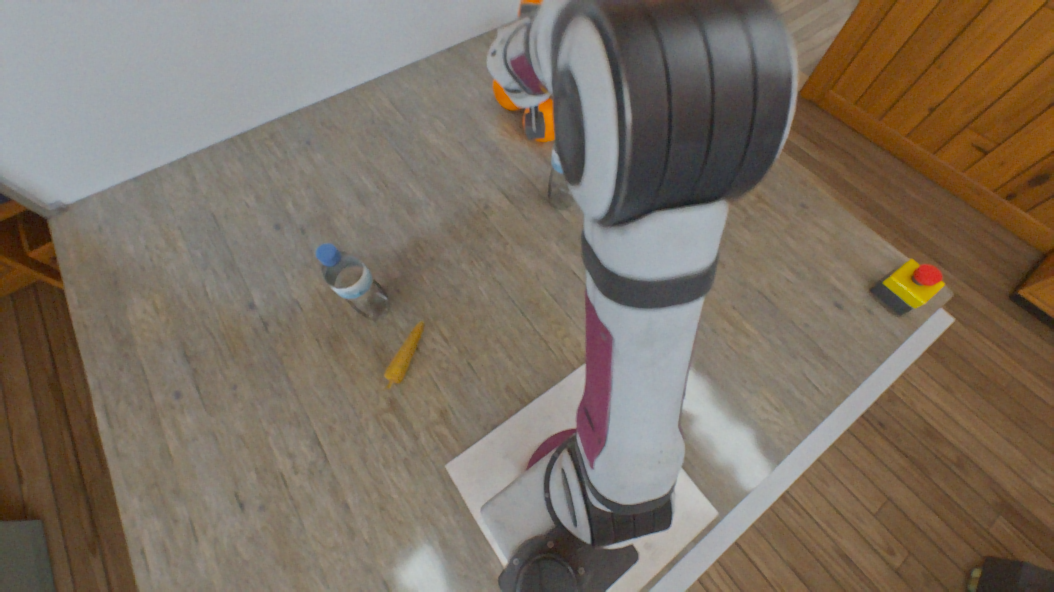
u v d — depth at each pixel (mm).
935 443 1382
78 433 1370
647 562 566
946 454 1367
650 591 568
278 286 772
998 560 1145
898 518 1281
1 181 752
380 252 808
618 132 120
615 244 155
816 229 843
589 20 125
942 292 780
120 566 1205
